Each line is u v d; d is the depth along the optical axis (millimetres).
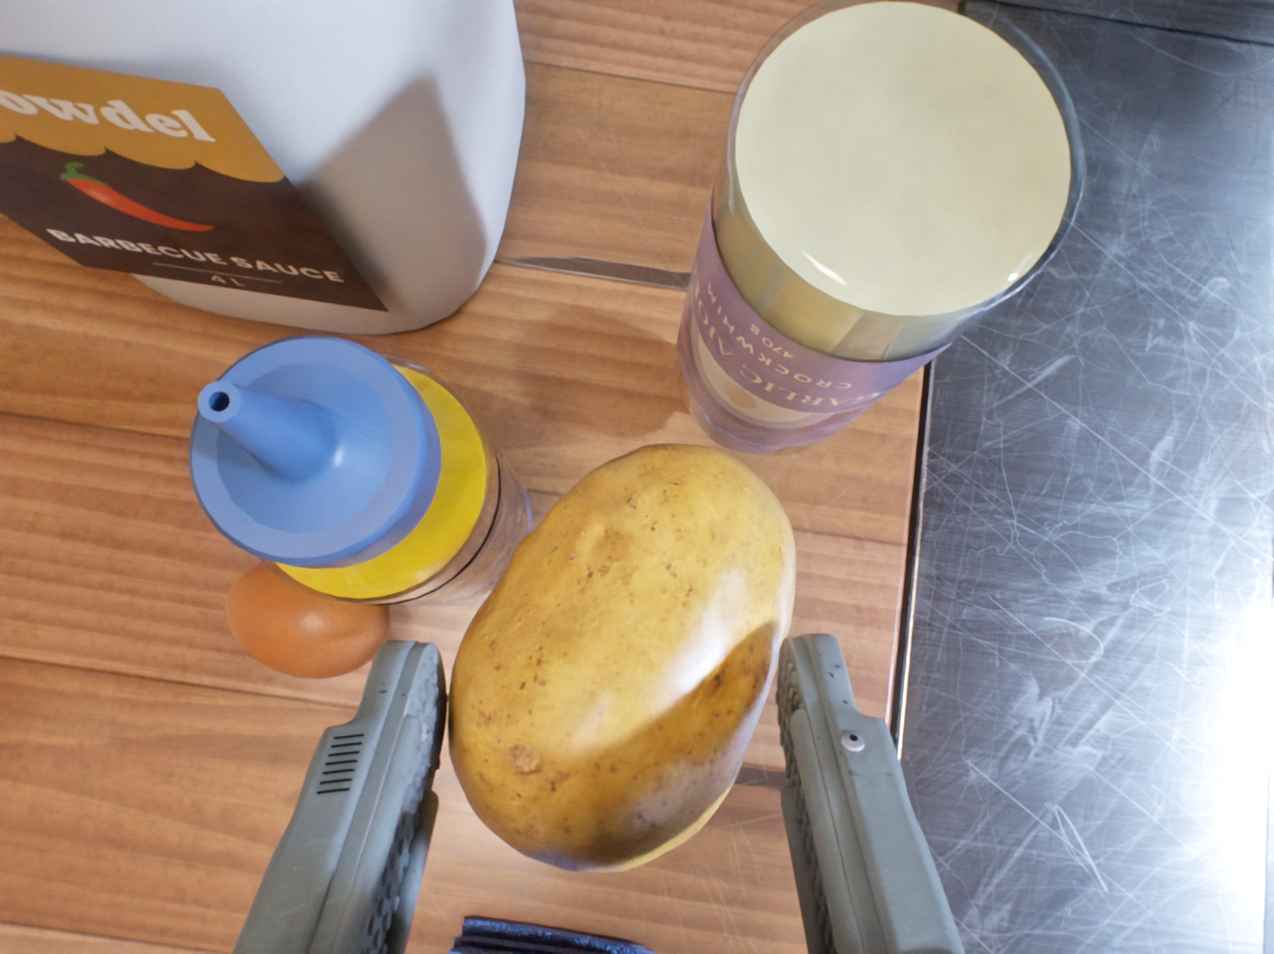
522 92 320
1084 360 328
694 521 172
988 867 298
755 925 292
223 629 301
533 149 333
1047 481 320
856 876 122
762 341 160
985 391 324
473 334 321
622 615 163
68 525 305
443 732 179
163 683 298
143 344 316
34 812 290
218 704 297
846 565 312
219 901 287
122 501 307
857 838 128
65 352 315
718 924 292
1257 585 316
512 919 290
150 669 298
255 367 156
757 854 296
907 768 302
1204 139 344
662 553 168
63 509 306
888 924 115
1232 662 312
